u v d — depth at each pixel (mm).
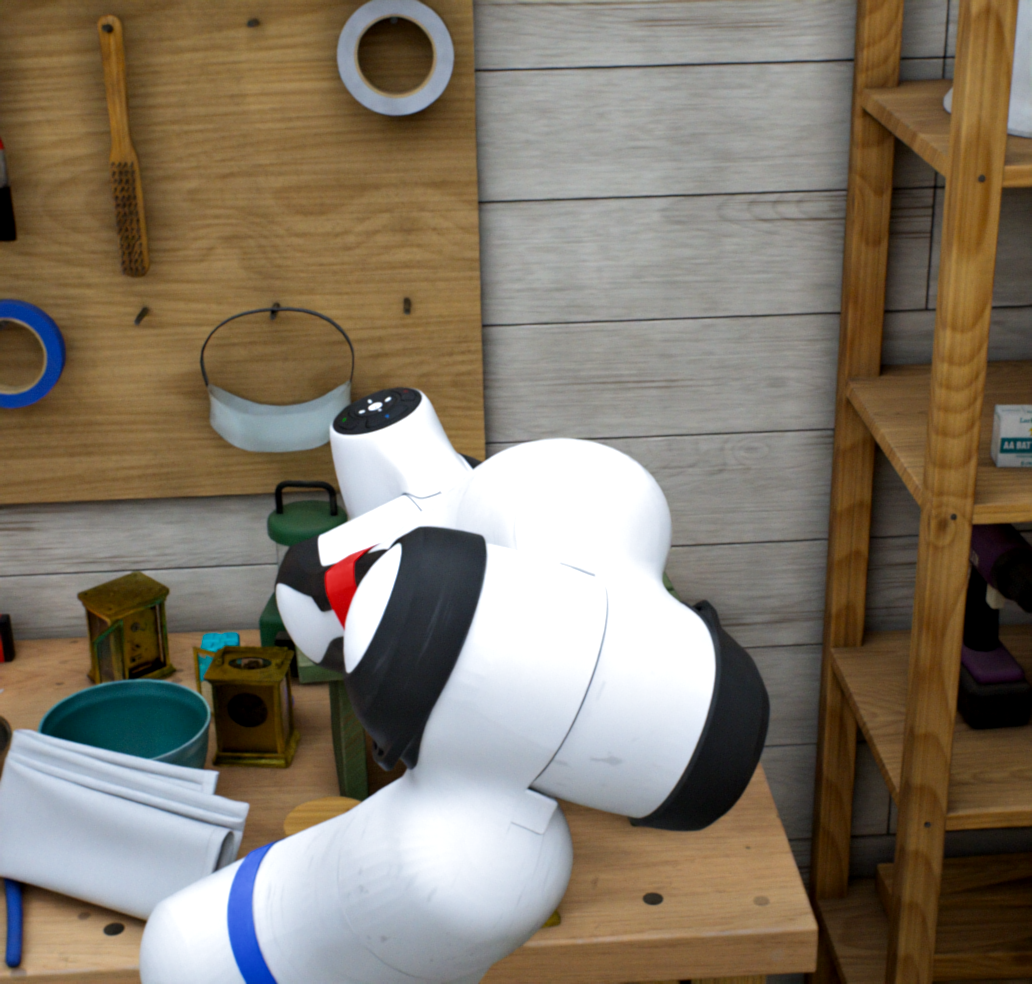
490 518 970
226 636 2024
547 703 852
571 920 1606
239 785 1816
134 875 1595
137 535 2072
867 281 1965
